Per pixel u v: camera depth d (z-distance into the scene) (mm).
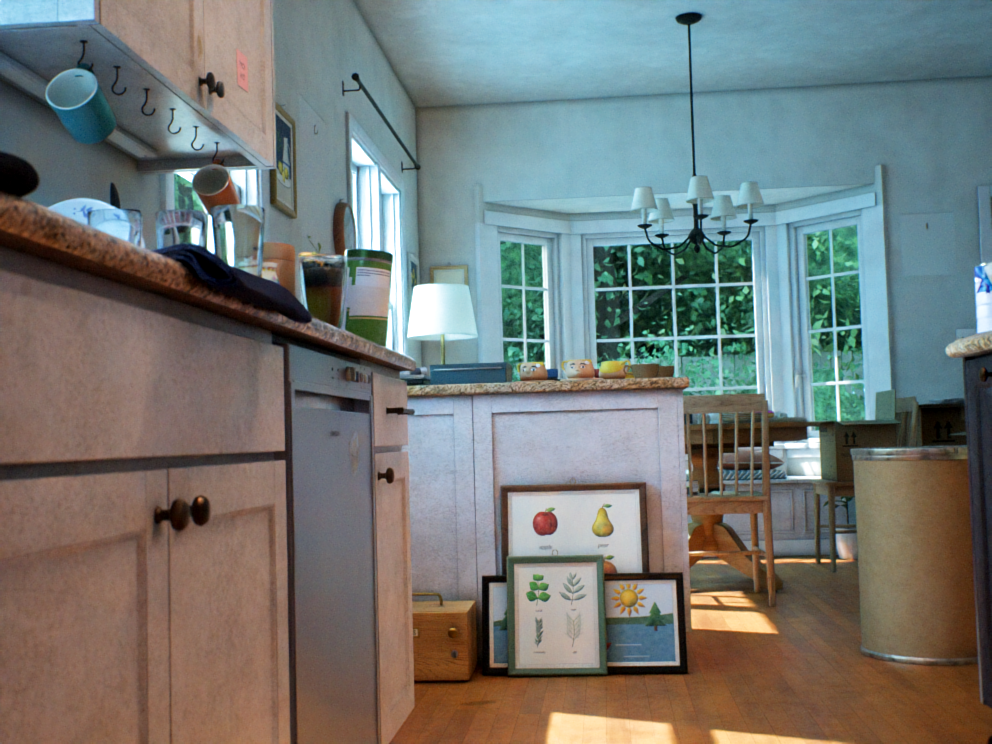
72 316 996
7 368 885
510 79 6654
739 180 6974
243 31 2585
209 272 1271
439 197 7129
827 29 5984
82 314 1015
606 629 3606
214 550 1356
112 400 1071
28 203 897
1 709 875
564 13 5646
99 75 2144
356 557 2078
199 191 2619
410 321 6308
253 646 1492
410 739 2862
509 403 3789
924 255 6857
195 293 1261
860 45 6250
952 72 6777
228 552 1406
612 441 3761
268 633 1560
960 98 6886
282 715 1588
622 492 3723
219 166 2597
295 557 1663
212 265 1312
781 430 5248
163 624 1176
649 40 6067
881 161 6907
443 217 7120
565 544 3702
